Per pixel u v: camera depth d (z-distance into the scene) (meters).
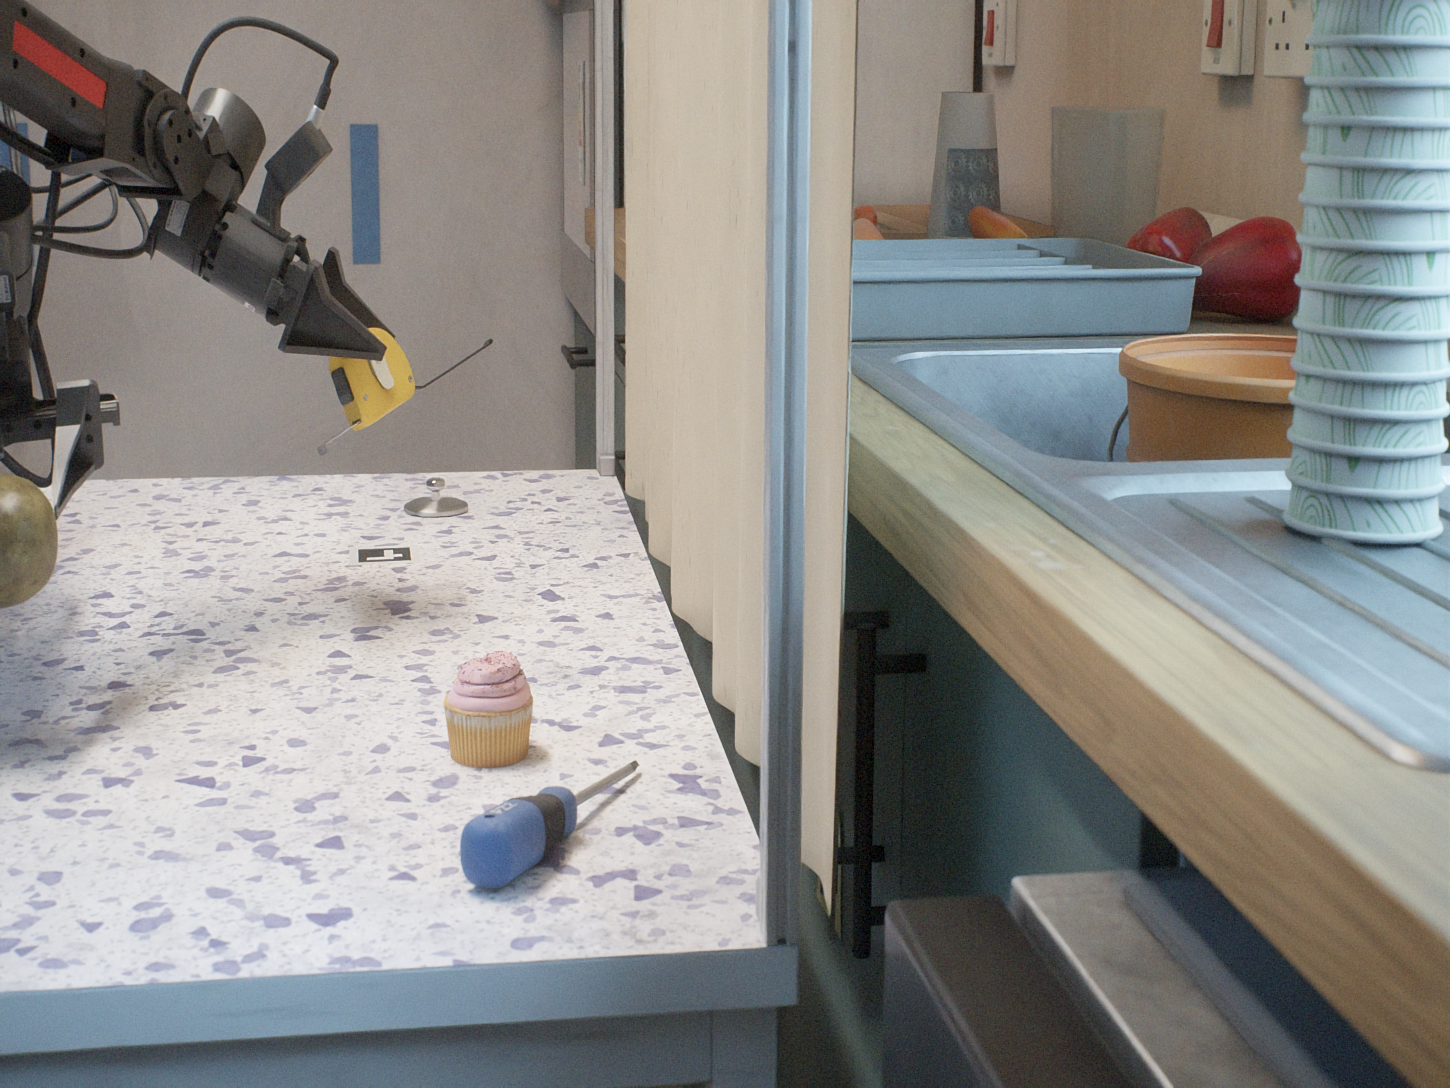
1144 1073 0.692
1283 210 1.966
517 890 1.120
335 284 1.632
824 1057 1.513
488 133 3.411
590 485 2.149
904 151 2.934
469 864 1.109
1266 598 0.876
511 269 3.454
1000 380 1.534
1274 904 0.635
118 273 3.335
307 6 3.325
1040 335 1.625
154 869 1.143
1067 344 1.565
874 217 2.058
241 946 1.047
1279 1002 0.716
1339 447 0.967
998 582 0.920
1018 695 1.020
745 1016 1.069
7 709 1.412
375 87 3.365
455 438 3.482
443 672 1.506
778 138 0.989
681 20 1.581
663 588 2.381
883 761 1.309
